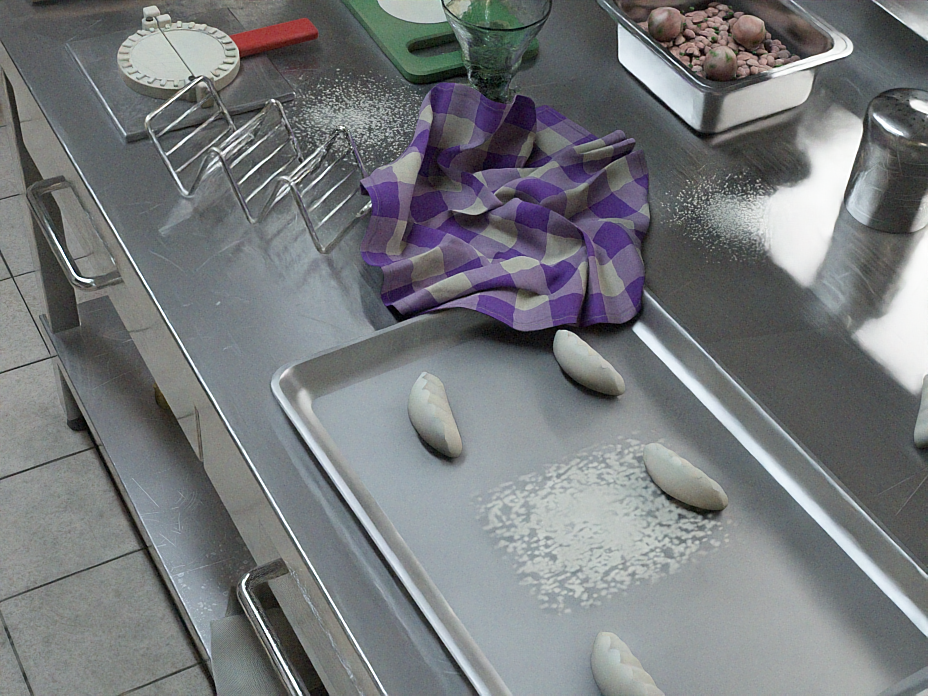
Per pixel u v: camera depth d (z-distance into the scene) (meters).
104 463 2.024
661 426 0.963
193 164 1.138
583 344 0.979
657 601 0.860
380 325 1.018
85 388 1.848
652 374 0.998
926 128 1.070
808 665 0.834
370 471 0.920
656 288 1.065
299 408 0.948
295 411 0.927
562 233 1.061
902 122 1.074
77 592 1.863
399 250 1.061
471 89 1.134
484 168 1.152
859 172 1.118
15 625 1.821
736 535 0.900
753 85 1.151
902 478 0.944
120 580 1.880
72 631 1.820
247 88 1.203
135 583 1.878
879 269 1.096
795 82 1.204
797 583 0.876
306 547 0.874
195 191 1.100
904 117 1.077
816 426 0.973
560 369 0.996
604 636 0.810
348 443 0.936
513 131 1.158
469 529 0.891
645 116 1.222
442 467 0.926
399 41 1.261
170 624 1.837
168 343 1.018
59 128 1.161
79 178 1.122
